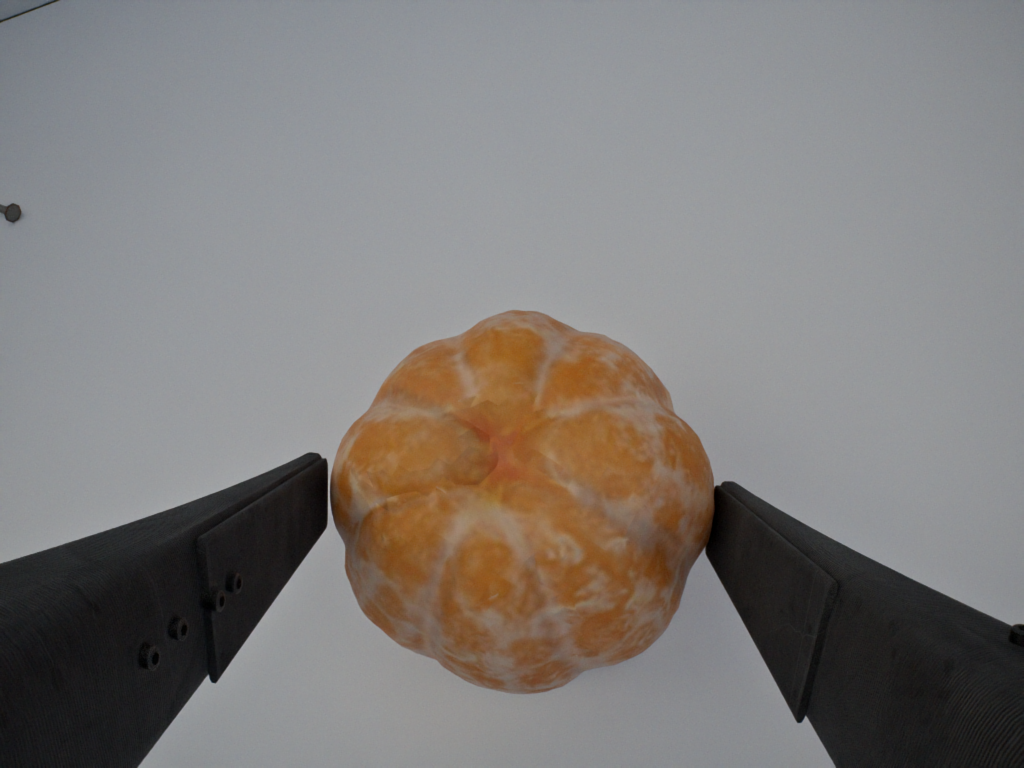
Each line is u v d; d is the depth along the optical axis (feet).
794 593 0.252
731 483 0.378
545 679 0.322
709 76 0.714
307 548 0.354
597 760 0.411
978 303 0.550
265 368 0.576
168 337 0.602
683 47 0.743
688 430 0.354
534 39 0.767
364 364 0.569
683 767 0.403
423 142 0.692
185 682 0.213
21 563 0.167
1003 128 0.660
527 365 0.347
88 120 0.796
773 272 0.581
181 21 0.892
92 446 0.553
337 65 0.777
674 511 0.323
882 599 0.199
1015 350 0.524
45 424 0.569
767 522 0.305
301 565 0.491
